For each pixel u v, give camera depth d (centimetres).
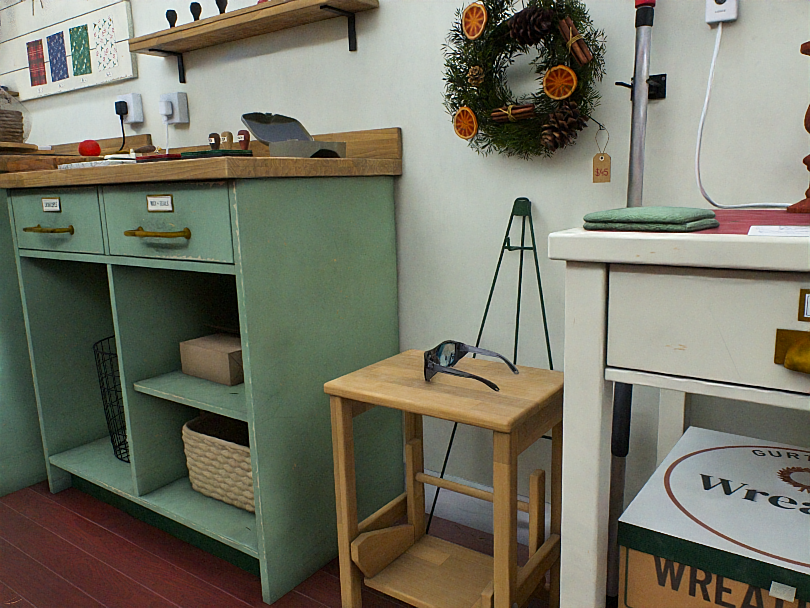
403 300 151.4
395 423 153.3
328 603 123.9
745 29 102.2
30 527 155.2
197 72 179.7
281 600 125.2
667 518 77.2
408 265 148.8
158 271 145.5
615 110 116.0
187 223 118.2
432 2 133.6
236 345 142.4
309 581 131.0
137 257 130.4
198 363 143.5
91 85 207.6
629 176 109.9
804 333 58.9
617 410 114.2
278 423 121.5
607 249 66.4
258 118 139.4
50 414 169.7
